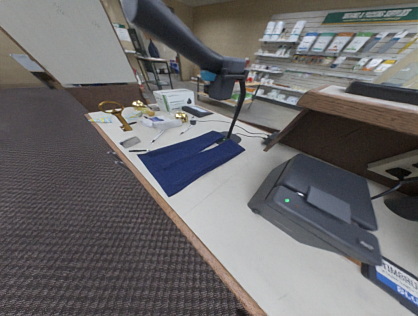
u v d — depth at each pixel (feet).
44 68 2.630
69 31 2.504
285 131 1.136
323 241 0.529
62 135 4.579
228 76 0.620
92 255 2.065
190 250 2.241
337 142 1.242
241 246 0.708
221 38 11.399
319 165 0.788
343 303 0.570
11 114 5.425
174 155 1.266
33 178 3.081
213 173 1.135
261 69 10.137
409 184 1.089
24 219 2.377
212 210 0.859
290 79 9.972
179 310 1.706
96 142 4.442
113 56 3.191
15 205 2.557
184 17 11.393
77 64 2.890
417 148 0.919
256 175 1.167
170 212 0.822
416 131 0.530
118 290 1.795
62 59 2.698
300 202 0.569
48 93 7.921
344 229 0.490
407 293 0.587
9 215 2.406
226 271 0.620
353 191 0.640
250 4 8.656
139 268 1.995
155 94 2.015
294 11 7.590
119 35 9.528
